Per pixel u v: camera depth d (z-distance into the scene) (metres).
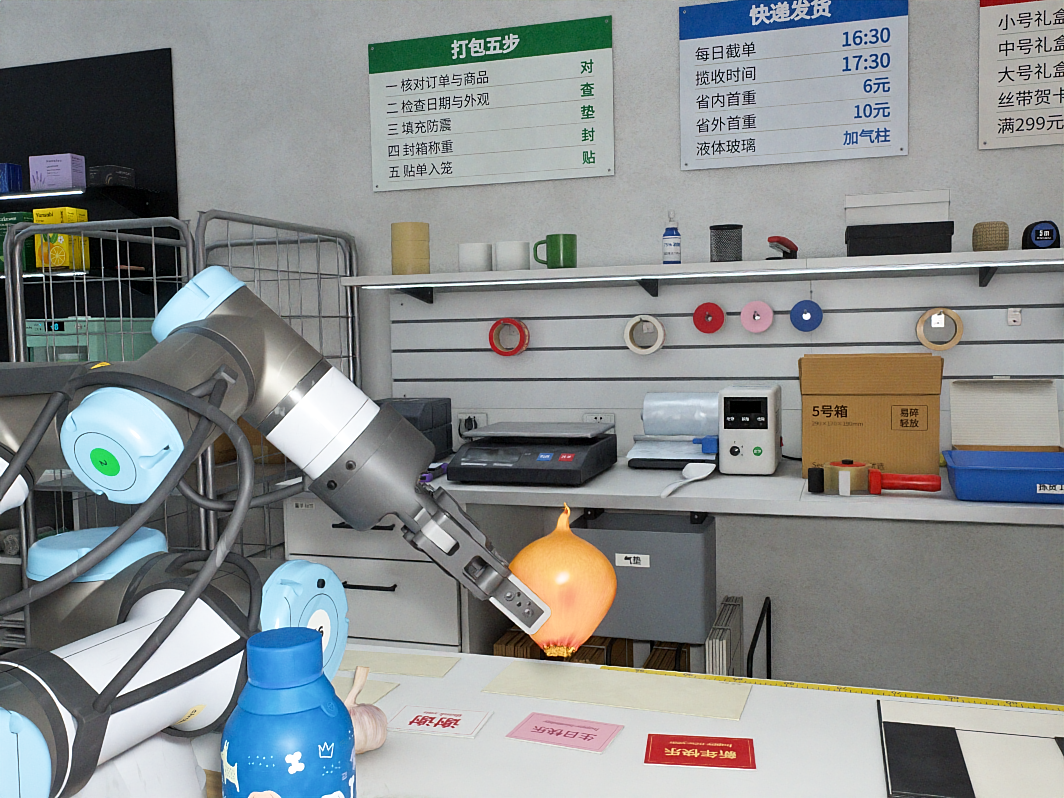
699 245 2.623
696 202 2.617
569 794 0.761
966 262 2.197
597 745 0.845
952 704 0.921
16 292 2.362
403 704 0.947
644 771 0.797
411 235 2.659
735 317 2.586
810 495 2.036
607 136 2.672
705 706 0.925
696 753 0.825
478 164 2.788
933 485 1.975
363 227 2.915
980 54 2.384
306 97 2.942
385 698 0.967
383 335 2.920
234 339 0.589
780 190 2.551
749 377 2.595
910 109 2.444
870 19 2.453
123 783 0.659
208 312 0.597
